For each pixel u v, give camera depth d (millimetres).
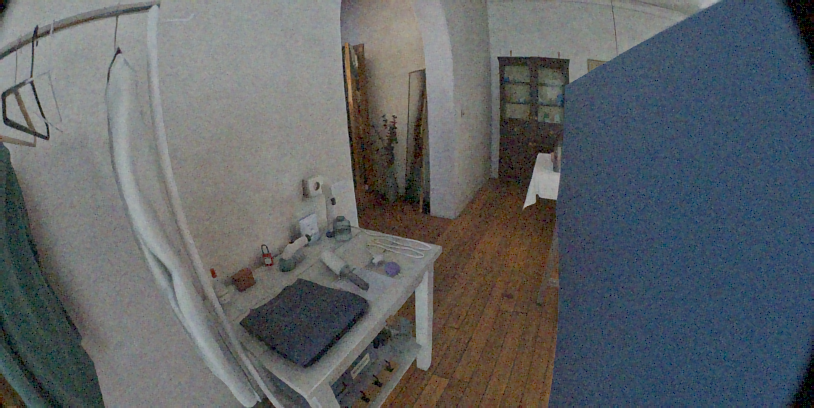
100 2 256
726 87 71
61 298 310
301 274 934
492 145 4254
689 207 139
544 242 2439
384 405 1124
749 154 59
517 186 4014
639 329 191
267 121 933
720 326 70
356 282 848
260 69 849
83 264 396
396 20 2923
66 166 331
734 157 76
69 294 340
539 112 3657
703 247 112
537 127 3431
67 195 344
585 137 663
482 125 3650
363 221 3158
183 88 620
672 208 171
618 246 321
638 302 213
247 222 930
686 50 113
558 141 1881
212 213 798
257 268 971
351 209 1467
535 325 1515
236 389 365
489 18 3443
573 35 2914
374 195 3966
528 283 1914
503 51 3569
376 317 729
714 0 804
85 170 391
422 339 1218
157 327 616
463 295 1878
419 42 2913
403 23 2900
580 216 662
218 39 669
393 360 1162
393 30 2999
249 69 810
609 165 412
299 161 1109
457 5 2370
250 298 803
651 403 114
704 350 78
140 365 533
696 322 99
